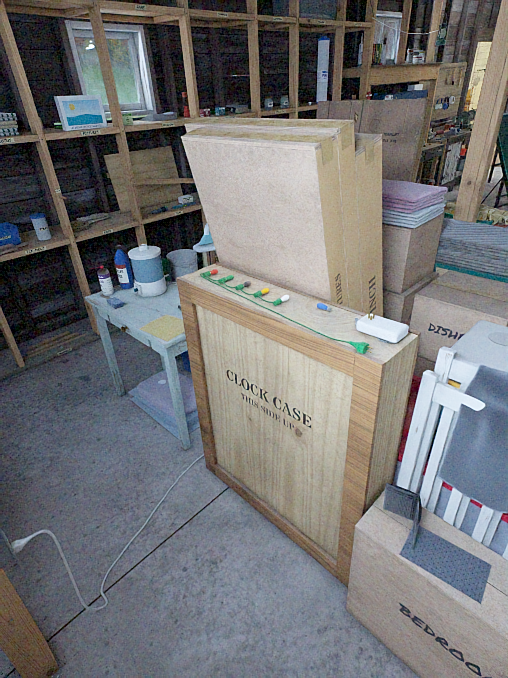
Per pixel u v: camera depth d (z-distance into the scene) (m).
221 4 3.894
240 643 1.571
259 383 1.603
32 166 3.231
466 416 1.274
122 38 3.389
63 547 1.929
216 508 2.059
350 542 1.568
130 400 2.804
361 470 1.352
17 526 2.035
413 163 3.234
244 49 4.220
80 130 2.886
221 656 1.540
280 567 1.799
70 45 3.073
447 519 1.456
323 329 1.289
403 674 1.476
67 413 2.722
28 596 1.756
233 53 4.162
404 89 6.380
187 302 1.703
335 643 1.558
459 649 1.253
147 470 2.283
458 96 7.453
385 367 1.135
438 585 1.208
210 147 1.404
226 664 1.519
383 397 1.204
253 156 1.290
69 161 3.403
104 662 1.545
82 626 1.649
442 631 1.275
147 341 2.157
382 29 5.646
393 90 6.262
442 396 1.309
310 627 1.604
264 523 1.978
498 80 2.649
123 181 3.603
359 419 1.261
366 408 1.221
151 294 2.420
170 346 2.030
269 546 1.881
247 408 1.745
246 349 1.572
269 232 1.455
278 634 1.589
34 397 2.882
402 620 1.401
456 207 3.106
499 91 2.666
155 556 1.867
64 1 2.590
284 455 1.687
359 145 1.287
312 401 1.417
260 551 1.863
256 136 1.289
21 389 2.967
